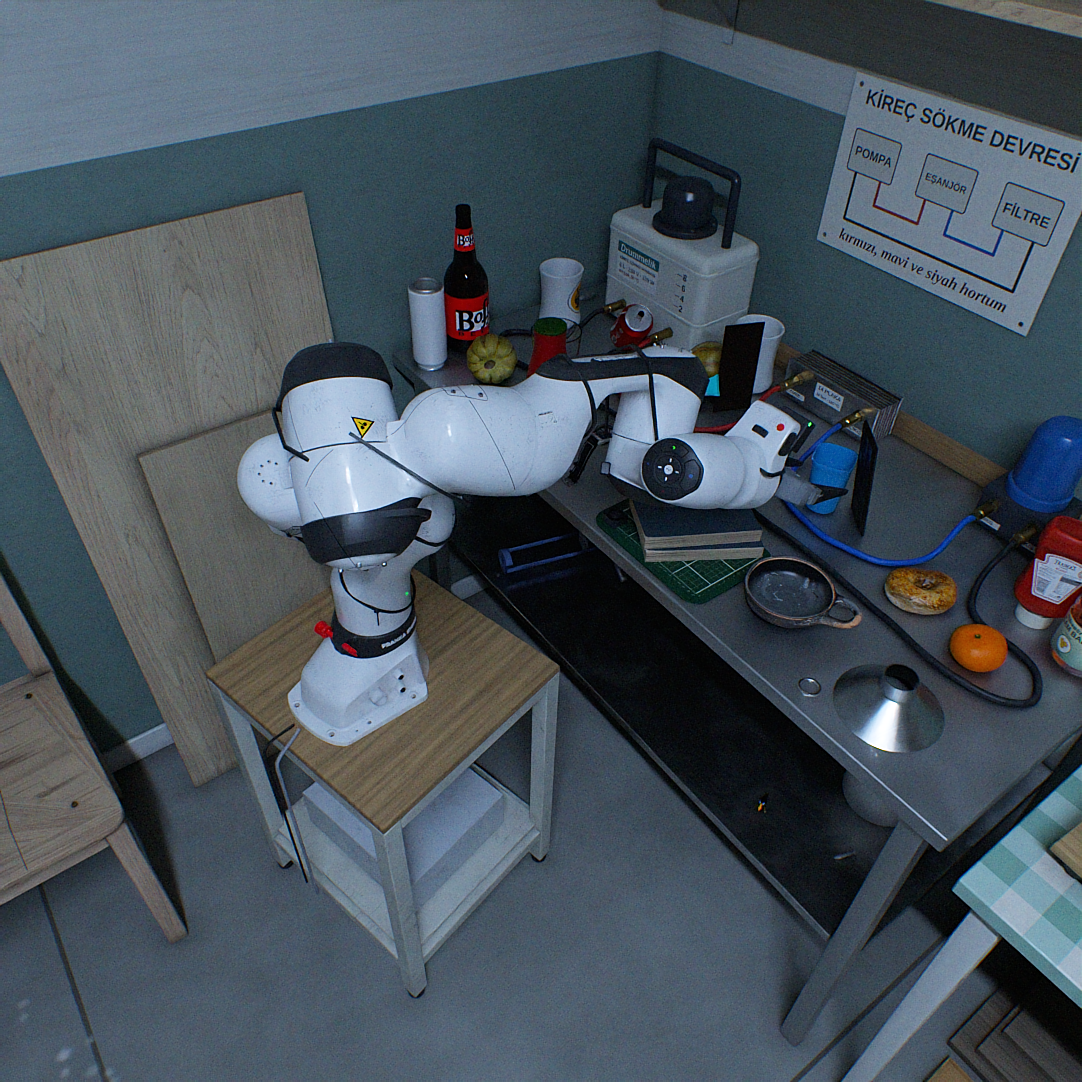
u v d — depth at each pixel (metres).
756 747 1.571
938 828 1.022
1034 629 1.251
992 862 1.035
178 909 1.742
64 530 1.571
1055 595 1.204
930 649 1.220
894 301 1.541
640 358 0.990
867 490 1.329
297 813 1.734
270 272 1.500
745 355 1.566
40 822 1.389
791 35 1.501
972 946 1.082
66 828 1.383
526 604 1.813
